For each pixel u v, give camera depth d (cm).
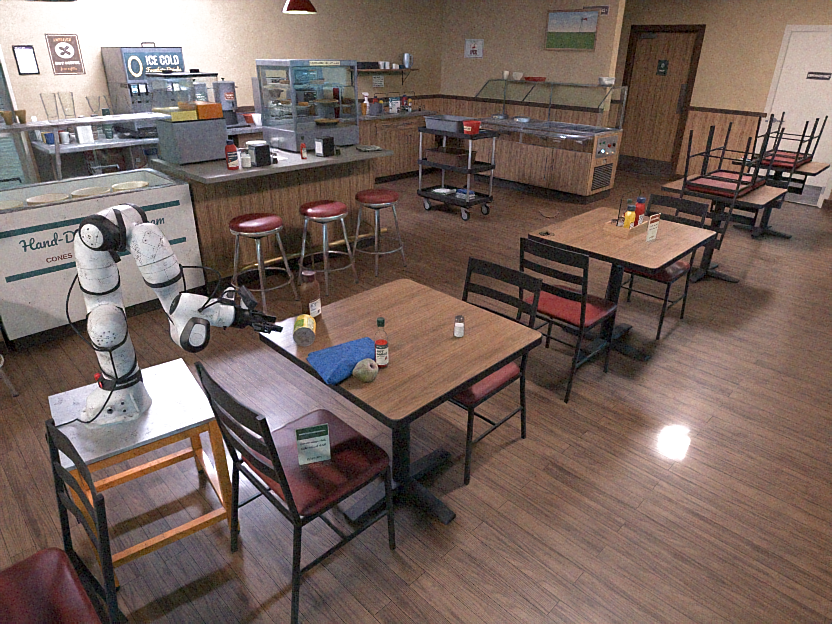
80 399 187.1
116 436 169.6
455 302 221.7
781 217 631.4
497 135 561.9
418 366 176.4
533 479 235.0
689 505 221.8
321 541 203.5
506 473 238.2
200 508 216.9
